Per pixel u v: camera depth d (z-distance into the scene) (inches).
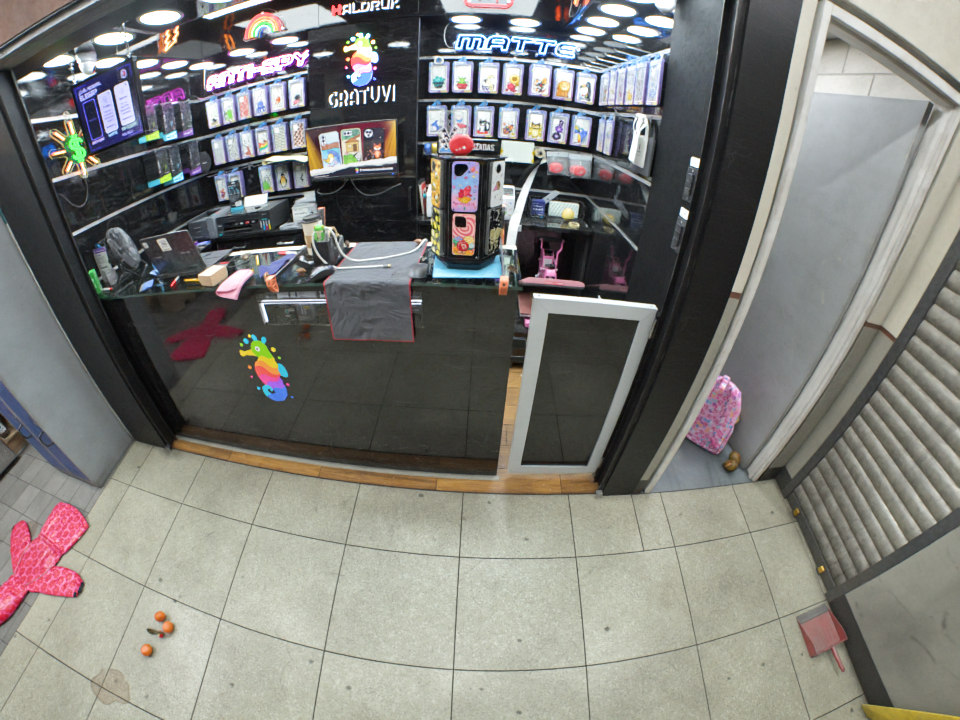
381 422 60.66
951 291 25.82
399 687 37.56
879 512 36.12
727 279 37.46
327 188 77.15
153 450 63.36
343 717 32.54
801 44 18.67
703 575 51.19
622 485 63.99
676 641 42.31
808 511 53.99
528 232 93.20
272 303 46.66
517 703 36.57
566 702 36.41
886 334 38.17
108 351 46.40
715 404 68.51
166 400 60.40
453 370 53.29
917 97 22.51
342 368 53.45
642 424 53.28
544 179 83.84
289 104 67.25
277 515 57.79
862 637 31.14
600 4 39.08
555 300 45.23
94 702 22.31
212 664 33.67
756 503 62.15
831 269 43.77
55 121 28.38
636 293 56.99
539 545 58.07
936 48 13.78
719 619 44.01
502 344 50.31
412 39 55.40
